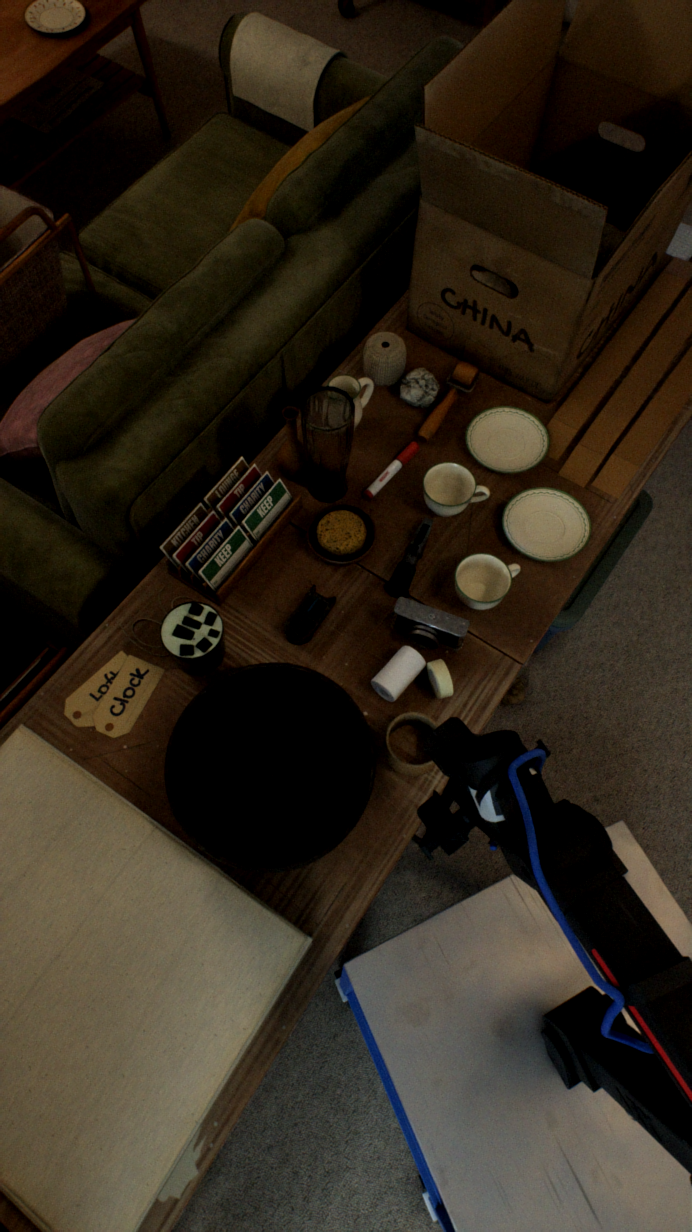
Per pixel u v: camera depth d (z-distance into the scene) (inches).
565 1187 36.58
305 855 43.25
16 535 58.22
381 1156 62.42
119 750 46.21
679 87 53.68
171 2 127.78
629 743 76.12
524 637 49.22
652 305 60.27
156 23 125.58
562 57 56.35
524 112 56.83
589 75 56.07
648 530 86.40
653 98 54.75
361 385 53.76
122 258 80.44
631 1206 36.34
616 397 56.57
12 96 91.23
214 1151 38.08
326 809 44.52
